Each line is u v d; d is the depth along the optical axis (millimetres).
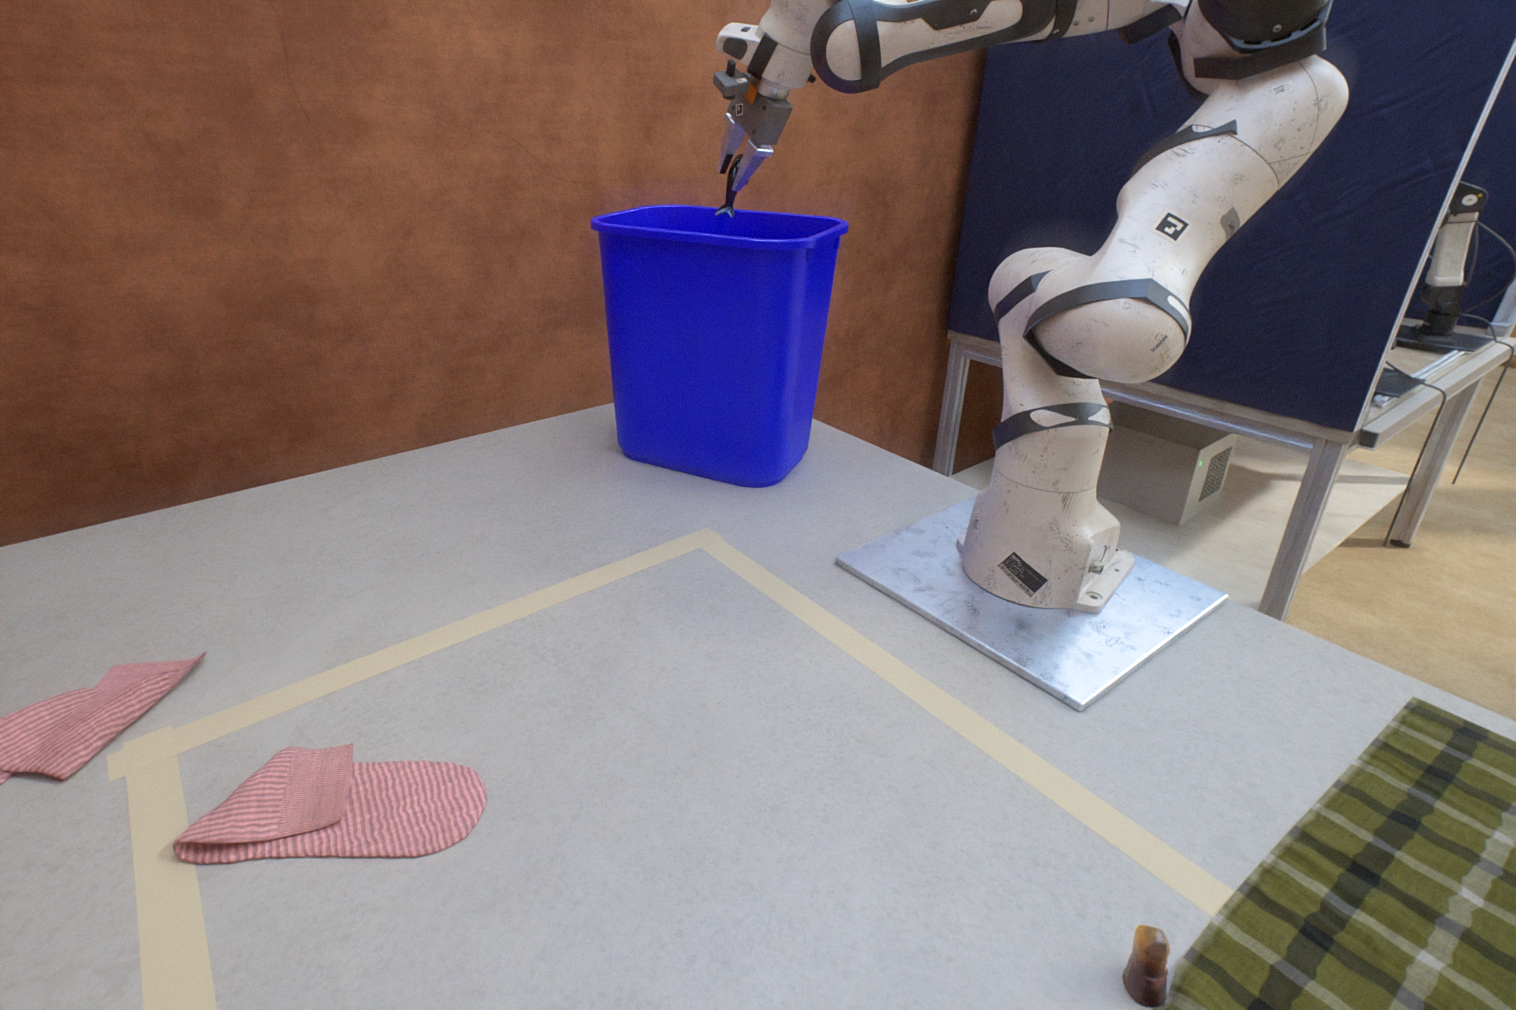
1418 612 2422
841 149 2065
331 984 546
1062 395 884
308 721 763
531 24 1490
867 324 2345
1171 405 2054
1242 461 2814
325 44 1303
